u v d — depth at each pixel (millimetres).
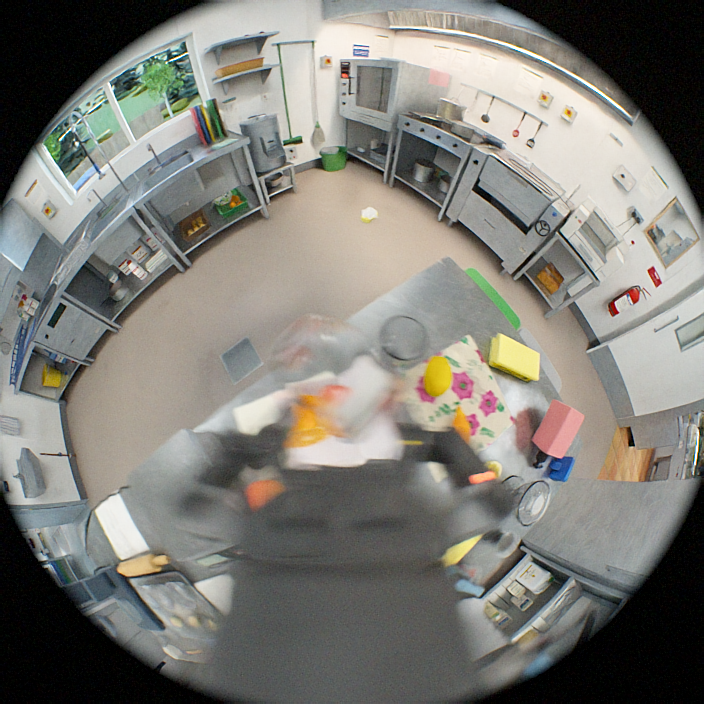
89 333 1100
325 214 1851
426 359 482
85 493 809
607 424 1221
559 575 498
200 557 253
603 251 843
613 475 1005
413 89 983
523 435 423
